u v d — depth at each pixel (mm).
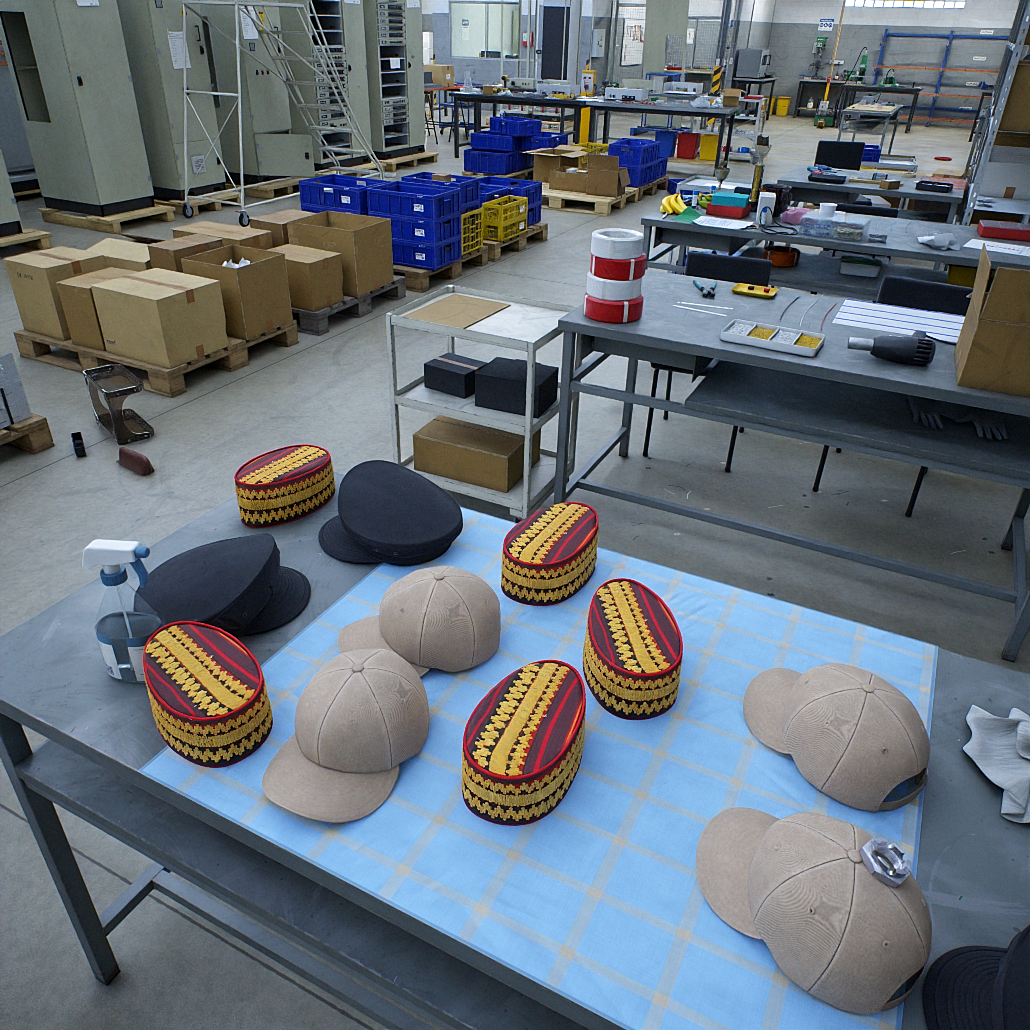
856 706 1044
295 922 1112
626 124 16556
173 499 3341
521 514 3076
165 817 1253
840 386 2845
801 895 835
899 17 17461
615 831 1014
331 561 1505
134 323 4151
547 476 3279
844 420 2597
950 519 3355
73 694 1196
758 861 899
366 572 1477
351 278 5301
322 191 6032
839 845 858
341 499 1505
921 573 2764
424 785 1068
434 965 1066
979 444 2468
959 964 864
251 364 4656
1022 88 4055
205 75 7920
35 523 3160
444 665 1232
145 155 7561
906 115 18189
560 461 3051
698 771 1099
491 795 994
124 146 7349
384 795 1044
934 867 982
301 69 9248
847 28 17966
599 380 4576
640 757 1118
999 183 4656
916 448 2435
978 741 1138
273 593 1317
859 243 3885
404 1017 1485
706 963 874
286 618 1345
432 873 958
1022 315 2183
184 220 7859
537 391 2951
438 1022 1048
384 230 5439
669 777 1089
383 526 1463
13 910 1801
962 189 5325
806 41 18422
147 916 1797
